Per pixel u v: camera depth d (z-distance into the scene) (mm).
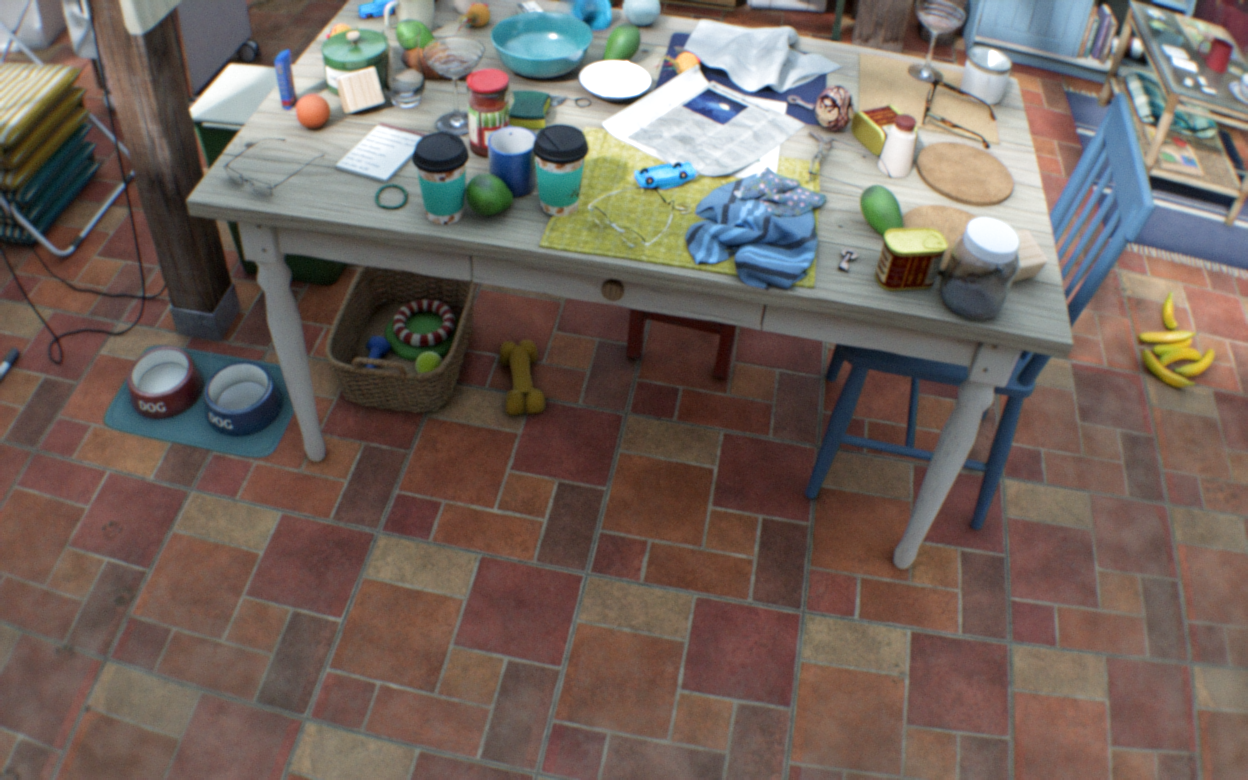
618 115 1908
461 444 2358
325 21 3701
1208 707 1939
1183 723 1914
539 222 1706
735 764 1862
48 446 2274
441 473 2298
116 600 2010
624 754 1868
